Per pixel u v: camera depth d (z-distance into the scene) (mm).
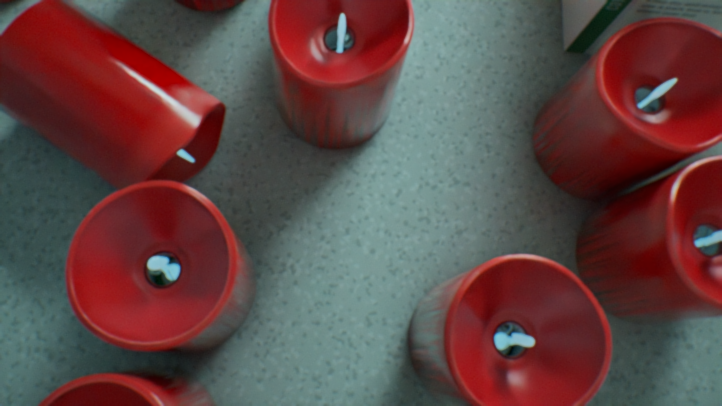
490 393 346
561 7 530
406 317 455
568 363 350
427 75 508
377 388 441
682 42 402
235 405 434
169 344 333
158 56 501
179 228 366
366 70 385
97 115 406
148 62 430
